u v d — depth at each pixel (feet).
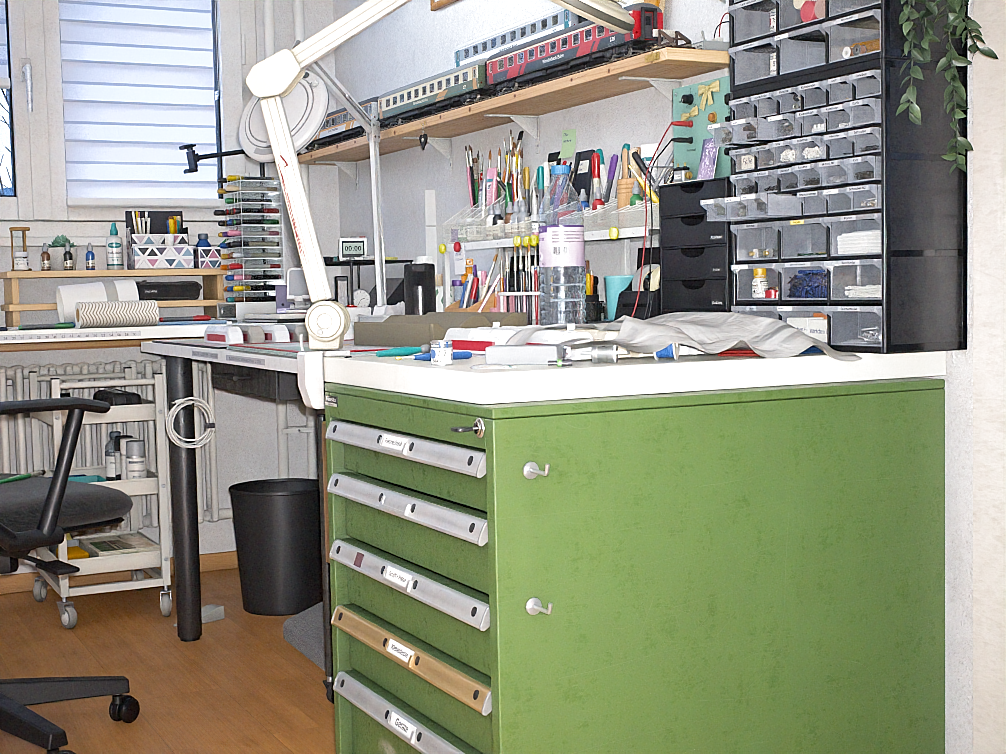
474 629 6.020
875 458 6.510
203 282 13.837
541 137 10.561
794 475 6.303
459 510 6.018
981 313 6.648
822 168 6.804
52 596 13.080
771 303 7.675
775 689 6.316
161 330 12.024
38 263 13.236
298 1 14.020
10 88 13.069
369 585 7.132
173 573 13.924
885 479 6.544
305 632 10.748
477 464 5.715
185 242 13.367
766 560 6.256
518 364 6.288
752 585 6.229
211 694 9.763
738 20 7.462
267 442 14.331
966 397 6.835
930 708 6.744
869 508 6.509
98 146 13.288
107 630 11.701
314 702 9.519
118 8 13.325
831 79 6.724
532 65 9.521
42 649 11.116
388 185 13.316
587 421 5.804
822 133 6.854
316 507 12.144
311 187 14.403
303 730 8.916
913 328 6.604
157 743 8.722
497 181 10.694
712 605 6.136
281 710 9.354
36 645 11.249
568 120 10.183
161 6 13.486
